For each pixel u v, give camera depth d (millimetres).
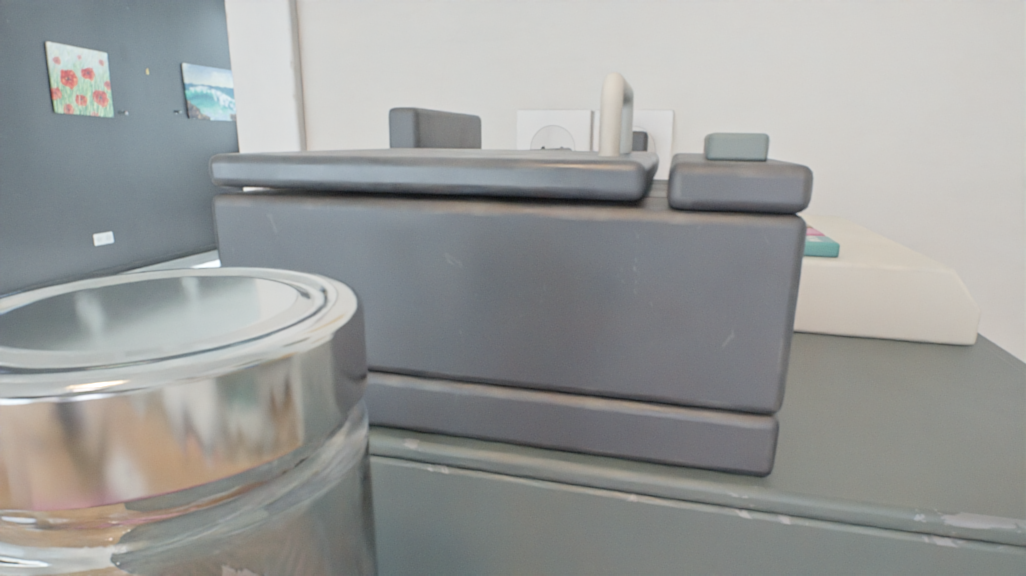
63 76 4391
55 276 4479
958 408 239
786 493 181
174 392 73
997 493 180
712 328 178
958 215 581
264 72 706
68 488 71
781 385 178
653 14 603
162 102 5314
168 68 5345
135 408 71
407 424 214
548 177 180
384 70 687
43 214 4352
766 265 170
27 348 79
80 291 108
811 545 181
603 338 187
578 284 185
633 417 192
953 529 169
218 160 207
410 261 197
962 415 233
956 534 170
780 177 163
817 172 603
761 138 175
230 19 699
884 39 558
